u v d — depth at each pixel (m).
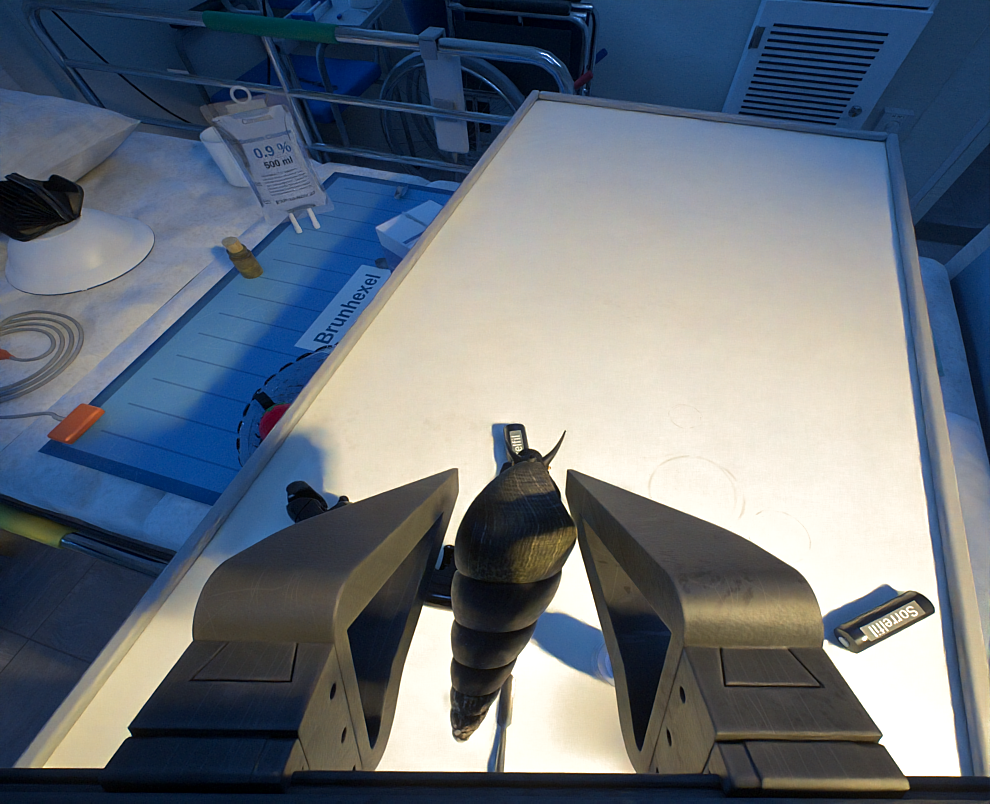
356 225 0.863
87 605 1.097
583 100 0.561
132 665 0.235
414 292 0.385
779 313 0.368
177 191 0.936
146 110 1.497
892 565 0.259
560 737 0.217
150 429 0.619
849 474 0.290
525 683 0.229
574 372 0.337
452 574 0.238
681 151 0.504
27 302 0.761
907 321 0.361
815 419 0.312
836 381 0.330
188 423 0.623
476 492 0.285
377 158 1.004
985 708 0.215
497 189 0.467
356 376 0.336
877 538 0.267
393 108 0.893
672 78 1.605
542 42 1.404
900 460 0.295
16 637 1.060
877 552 0.263
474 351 0.349
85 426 0.610
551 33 1.377
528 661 0.234
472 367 0.340
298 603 0.066
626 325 0.362
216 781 0.051
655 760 0.078
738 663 0.064
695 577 0.070
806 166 0.486
